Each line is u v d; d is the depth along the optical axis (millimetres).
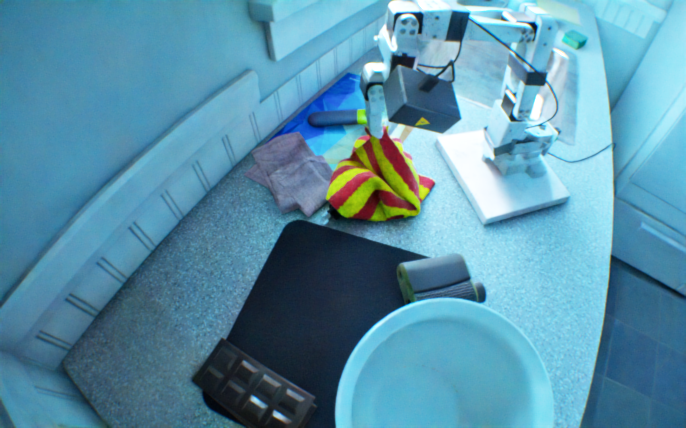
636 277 1337
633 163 1088
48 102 228
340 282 406
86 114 270
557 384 323
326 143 554
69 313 330
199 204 485
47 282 282
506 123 398
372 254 428
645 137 1012
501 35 287
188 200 462
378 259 423
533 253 426
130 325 372
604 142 570
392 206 439
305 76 582
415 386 321
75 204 299
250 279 413
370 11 674
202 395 327
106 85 276
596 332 354
